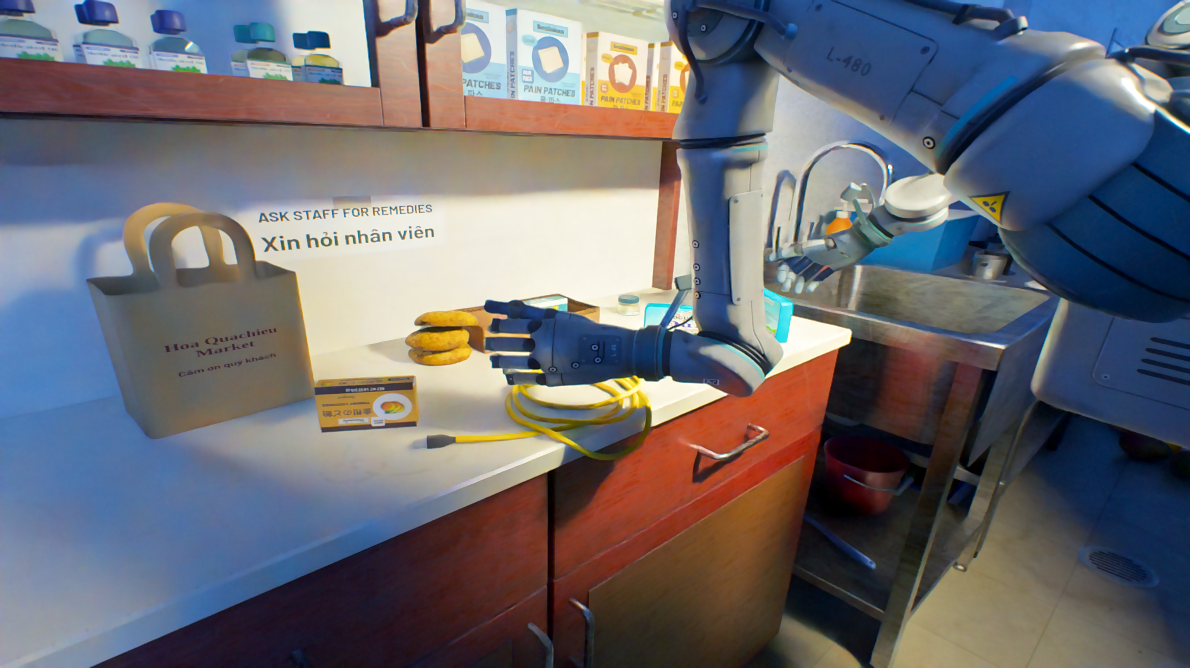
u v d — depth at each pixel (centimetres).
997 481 144.8
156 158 62.1
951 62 29.6
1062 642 135.2
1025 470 208.4
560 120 70.9
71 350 62.4
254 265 58.6
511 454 56.1
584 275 109.3
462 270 91.4
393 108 57.3
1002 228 29.4
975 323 139.6
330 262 77.6
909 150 33.5
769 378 86.0
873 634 135.9
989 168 27.8
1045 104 25.7
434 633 55.8
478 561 56.8
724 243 48.5
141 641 37.0
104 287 58.2
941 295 143.5
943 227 145.9
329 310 79.5
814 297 146.7
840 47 34.0
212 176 65.9
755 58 41.5
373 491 49.7
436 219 85.7
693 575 88.6
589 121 73.9
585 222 105.5
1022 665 128.8
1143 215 24.2
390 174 79.3
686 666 97.3
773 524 103.7
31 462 52.6
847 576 129.0
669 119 83.3
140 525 44.6
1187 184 23.0
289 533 44.2
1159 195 23.7
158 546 42.4
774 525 104.2
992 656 130.9
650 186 113.8
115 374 60.1
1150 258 24.8
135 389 54.9
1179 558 164.8
